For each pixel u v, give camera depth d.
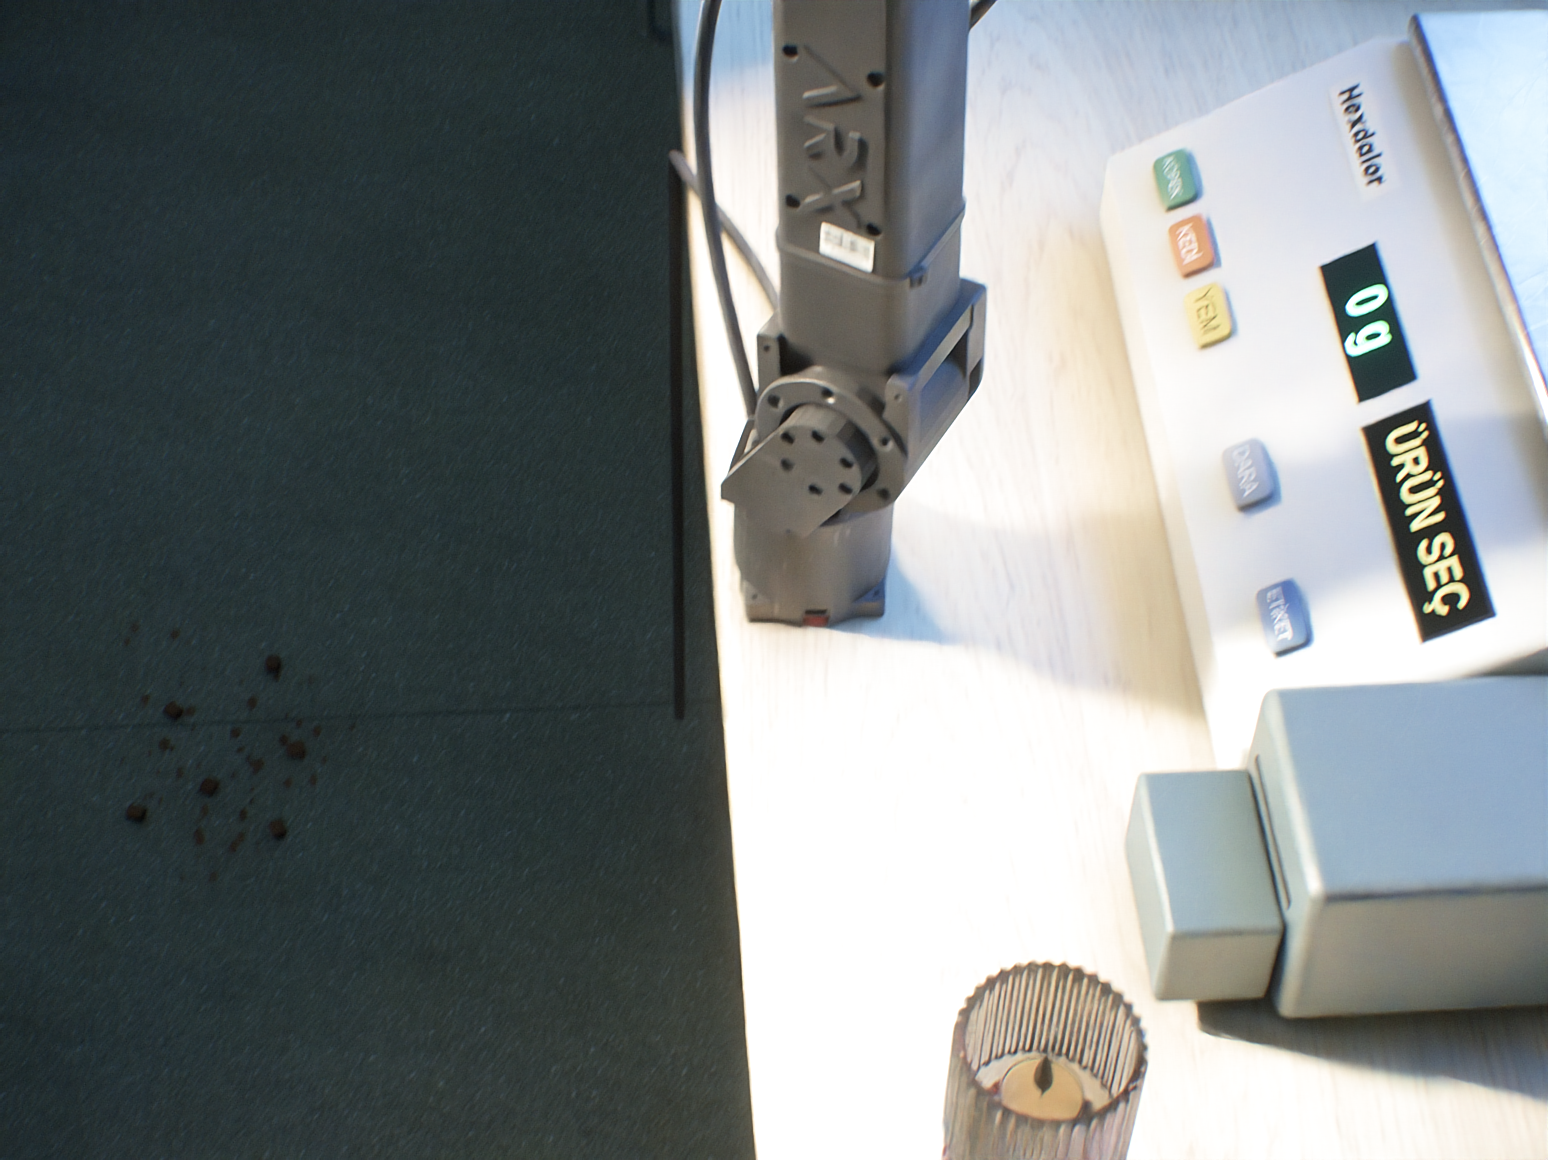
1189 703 1.047
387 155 2.449
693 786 2.012
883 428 0.963
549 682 2.071
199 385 2.262
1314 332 1.074
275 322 2.311
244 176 2.427
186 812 1.988
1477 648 0.958
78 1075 1.848
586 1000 1.894
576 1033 1.877
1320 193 1.114
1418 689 0.945
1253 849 0.941
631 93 2.511
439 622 2.106
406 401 2.255
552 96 2.505
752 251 1.192
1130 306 1.147
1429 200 1.083
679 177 1.267
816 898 0.987
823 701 1.044
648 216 2.405
